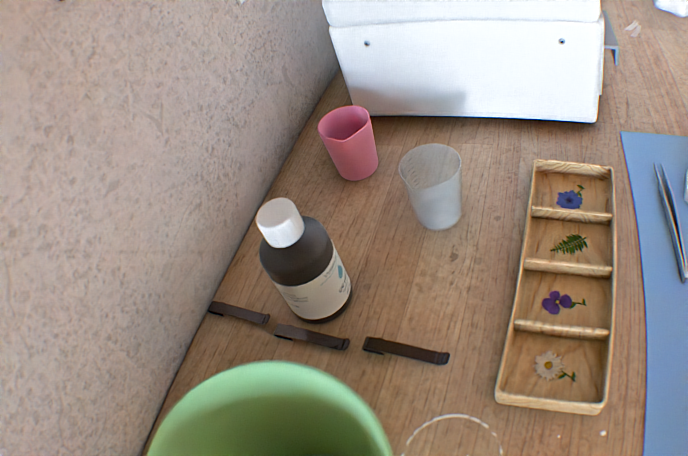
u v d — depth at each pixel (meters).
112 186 0.278
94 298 0.268
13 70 0.195
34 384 0.220
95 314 0.269
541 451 0.237
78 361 0.254
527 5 0.317
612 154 0.365
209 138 0.367
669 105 0.384
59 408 0.236
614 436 0.226
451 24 0.355
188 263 0.355
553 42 0.334
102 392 0.272
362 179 0.425
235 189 0.406
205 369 0.337
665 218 0.307
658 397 0.229
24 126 0.209
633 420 0.228
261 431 0.250
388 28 0.377
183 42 0.323
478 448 0.250
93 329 0.267
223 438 0.238
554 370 0.263
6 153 0.200
